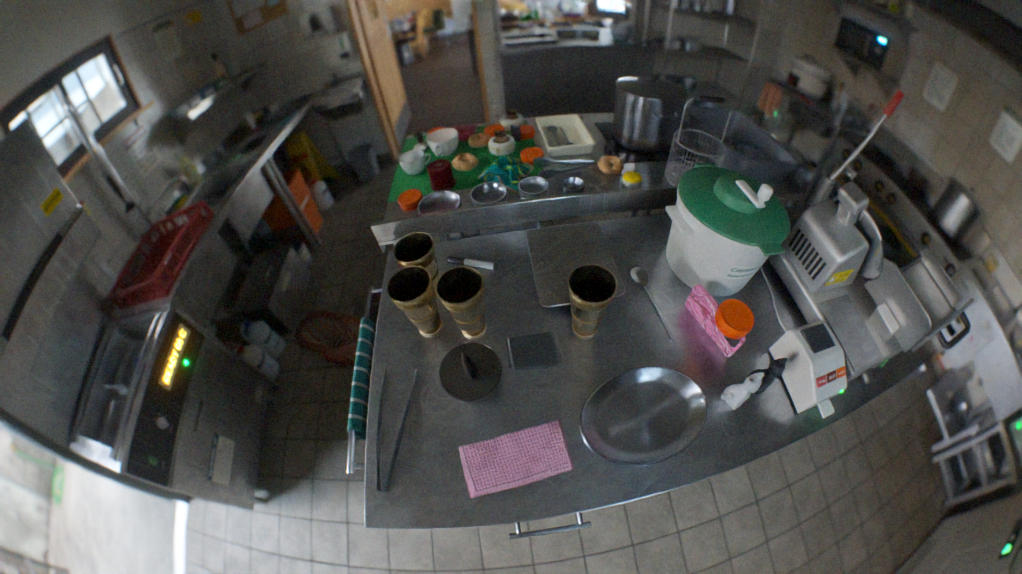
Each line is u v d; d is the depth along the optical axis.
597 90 2.211
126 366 0.816
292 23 1.680
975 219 0.710
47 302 0.292
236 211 1.359
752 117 2.588
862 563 0.734
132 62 0.764
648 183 1.029
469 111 3.446
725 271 0.659
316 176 2.448
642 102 0.988
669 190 0.912
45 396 0.355
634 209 0.959
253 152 1.555
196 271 1.064
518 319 0.739
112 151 0.800
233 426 1.058
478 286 0.657
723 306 0.598
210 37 1.363
